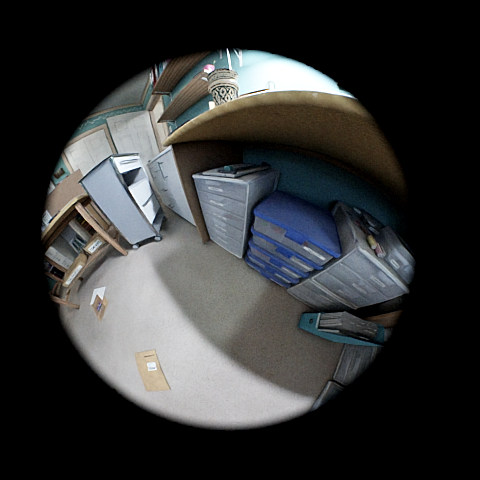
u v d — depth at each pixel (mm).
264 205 347
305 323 329
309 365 184
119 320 336
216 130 207
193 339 365
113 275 583
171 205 1074
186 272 655
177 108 406
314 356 212
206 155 421
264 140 375
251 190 312
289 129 141
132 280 579
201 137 277
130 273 621
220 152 472
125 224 585
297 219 287
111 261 696
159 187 990
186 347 328
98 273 563
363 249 118
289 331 359
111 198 390
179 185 595
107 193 350
